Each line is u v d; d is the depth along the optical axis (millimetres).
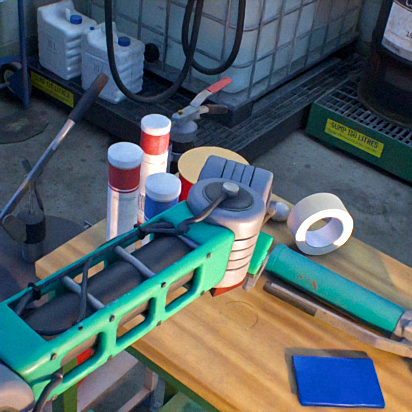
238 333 1186
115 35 3139
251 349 1161
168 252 601
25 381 490
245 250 648
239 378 1111
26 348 488
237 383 1103
